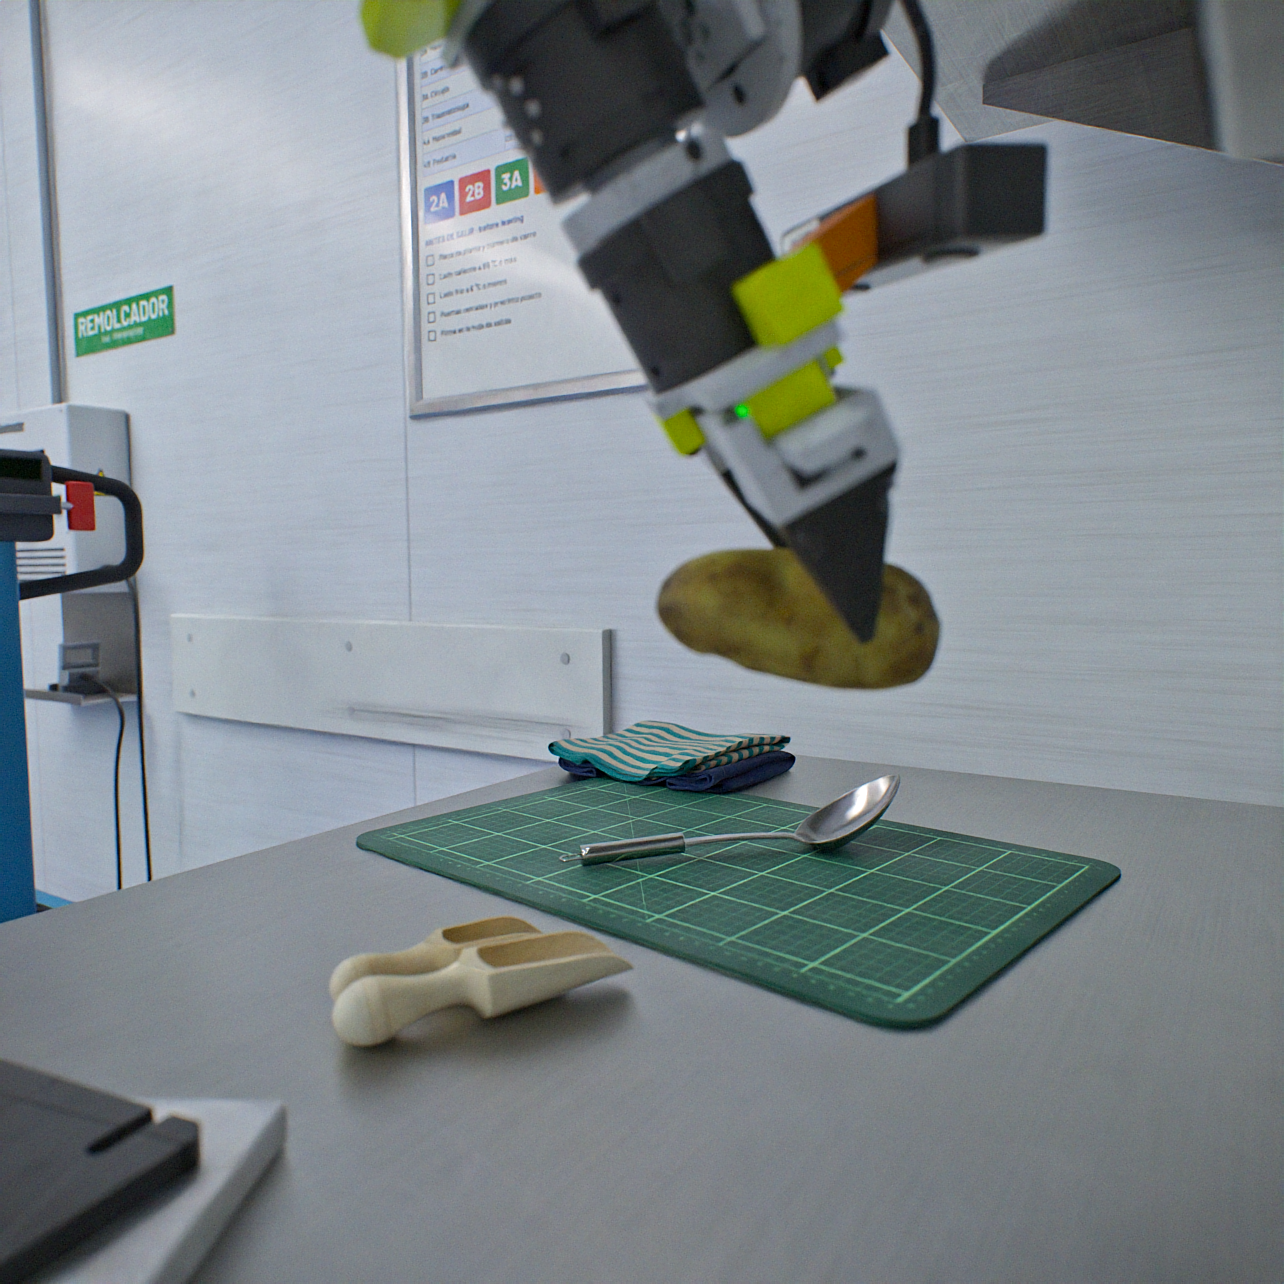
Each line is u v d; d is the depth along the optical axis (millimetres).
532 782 897
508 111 294
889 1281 269
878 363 1028
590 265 303
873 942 502
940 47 700
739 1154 327
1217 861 644
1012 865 629
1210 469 869
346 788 1549
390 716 1452
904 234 304
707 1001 442
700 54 316
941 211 284
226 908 570
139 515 1468
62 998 452
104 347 1845
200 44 1624
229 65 1586
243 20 1559
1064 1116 348
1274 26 150
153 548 1804
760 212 1091
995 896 570
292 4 1493
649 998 446
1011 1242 284
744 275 297
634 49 276
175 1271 263
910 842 683
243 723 1688
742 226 296
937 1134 338
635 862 641
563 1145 333
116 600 1875
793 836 661
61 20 1851
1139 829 723
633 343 316
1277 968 474
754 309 271
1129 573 910
